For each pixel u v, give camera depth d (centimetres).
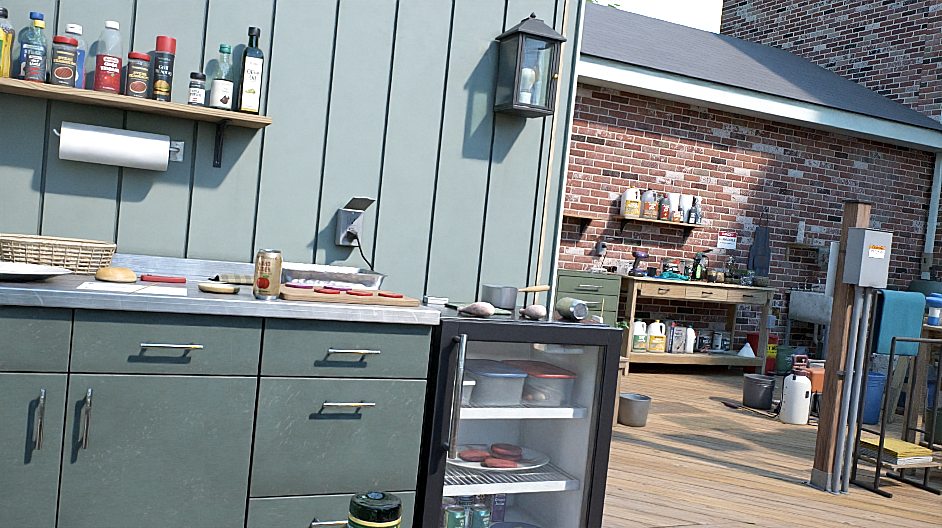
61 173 233.9
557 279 691.4
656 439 489.2
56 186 233.6
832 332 417.1
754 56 1010.2
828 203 892.8
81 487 186.5
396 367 216.1
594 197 767.9
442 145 281.5
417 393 219.1
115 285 199.0
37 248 209.3
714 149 822.1
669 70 746.3
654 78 743.9
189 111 228.0
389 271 277.1
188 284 220.0
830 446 413.5
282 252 261.7
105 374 186.9
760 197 851.4
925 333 459.6
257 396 202.7
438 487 227.2
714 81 767.1
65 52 219.6
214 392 197.1
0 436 179.0
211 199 251.4
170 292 195.8
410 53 274.2
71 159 227.0
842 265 414.6
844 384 408.2
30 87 211.5
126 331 187.9
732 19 1284.4
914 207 949.2
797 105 817.5
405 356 216.9
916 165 945.3
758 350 792.9
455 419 221.1
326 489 210.7
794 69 1007.4
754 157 844.1
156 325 190.5
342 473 212.2
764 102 799.6
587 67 713.9
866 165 911.7
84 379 185.0
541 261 301.3
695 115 808.6
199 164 249.2
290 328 203.6
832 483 410.3
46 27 229.5
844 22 1087.3
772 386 622.9
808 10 1145.2
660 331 787.1
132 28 239.6
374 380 213.8
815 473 419.7
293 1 257.0
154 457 192.6
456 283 287.8
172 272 246.1
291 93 258.9
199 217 250.4
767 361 805.9
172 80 238.1
